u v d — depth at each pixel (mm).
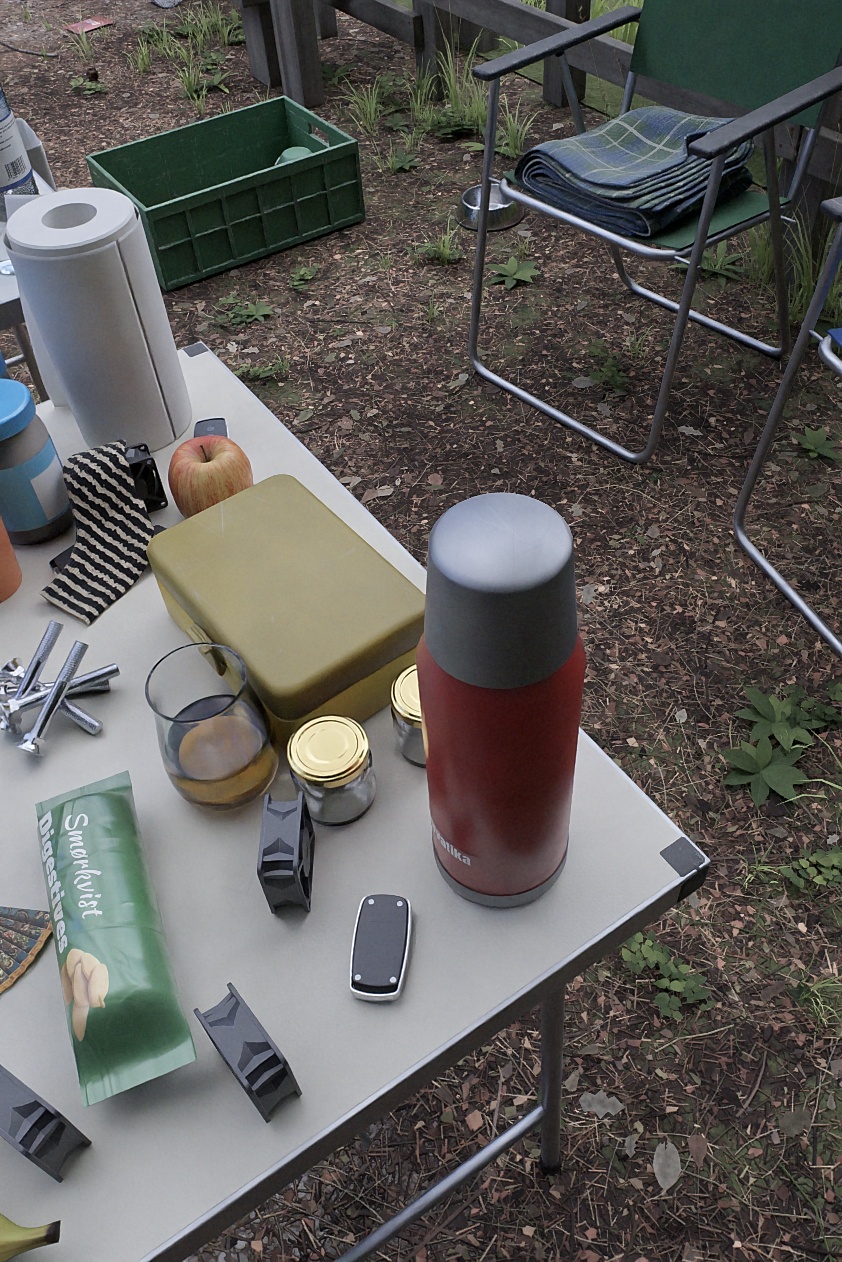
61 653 827
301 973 635
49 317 887
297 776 668
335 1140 584
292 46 3189
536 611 460
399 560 878
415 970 632
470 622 465
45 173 2466
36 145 2482
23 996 635
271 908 654
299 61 3204
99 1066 571
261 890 675
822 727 1572
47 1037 617
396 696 701
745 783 1516
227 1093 589
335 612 732
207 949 649
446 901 662
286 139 2906
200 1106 585
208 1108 584
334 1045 604
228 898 673
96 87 3499
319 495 942
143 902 616
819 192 2231
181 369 1006
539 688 501
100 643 832
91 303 872
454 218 2753
